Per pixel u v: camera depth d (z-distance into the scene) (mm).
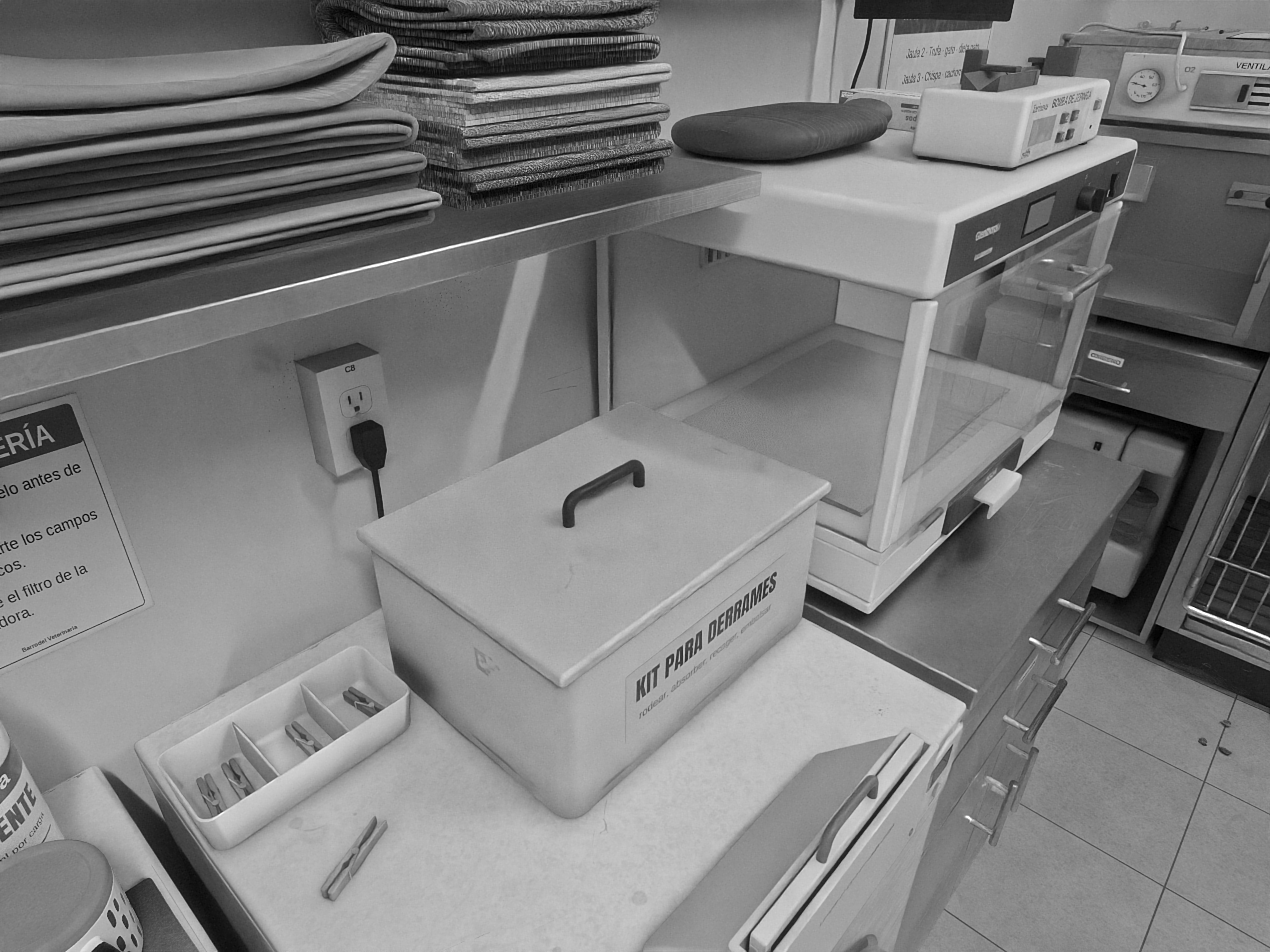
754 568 797
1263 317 1722
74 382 671
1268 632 1963
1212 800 1740
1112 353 1902
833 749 785
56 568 709
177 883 922
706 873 674
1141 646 2148
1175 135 1694
